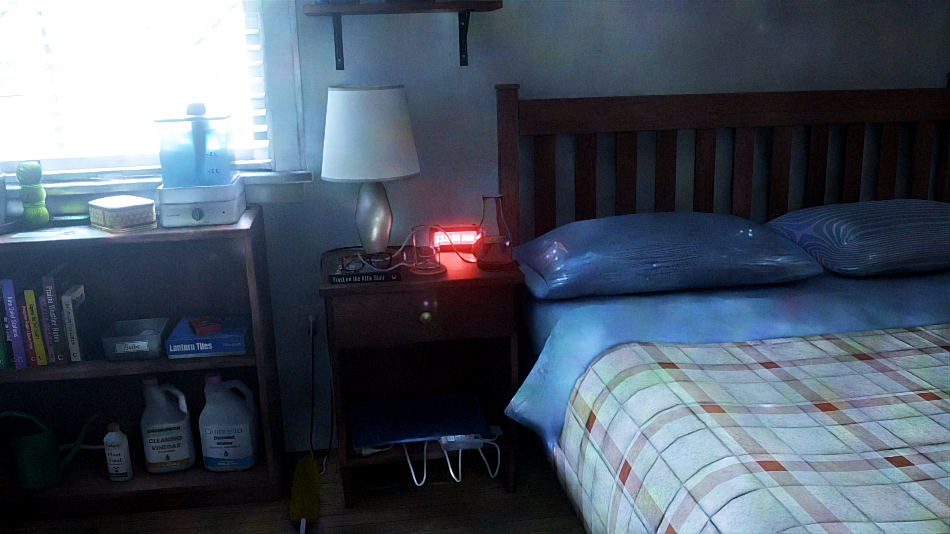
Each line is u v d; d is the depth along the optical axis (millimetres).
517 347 2099
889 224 2073
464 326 2046
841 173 2520
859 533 948
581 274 1907
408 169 2090
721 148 2445
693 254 1949
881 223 2081
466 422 2275
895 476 1095
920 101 2444
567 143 2376
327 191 2313
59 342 2044
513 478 2204
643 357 1515
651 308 1844
